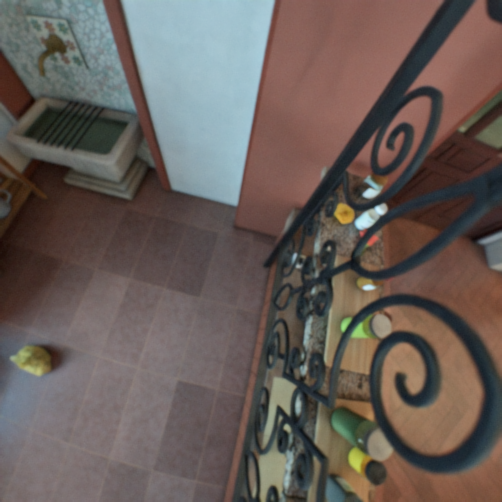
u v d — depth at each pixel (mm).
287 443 609
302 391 601
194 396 1549
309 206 1022
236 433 1487
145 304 1752
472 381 1801
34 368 1393
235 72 1053
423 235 2359
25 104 1628
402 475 1466
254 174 1390
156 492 1283
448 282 2171
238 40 919
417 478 1464
